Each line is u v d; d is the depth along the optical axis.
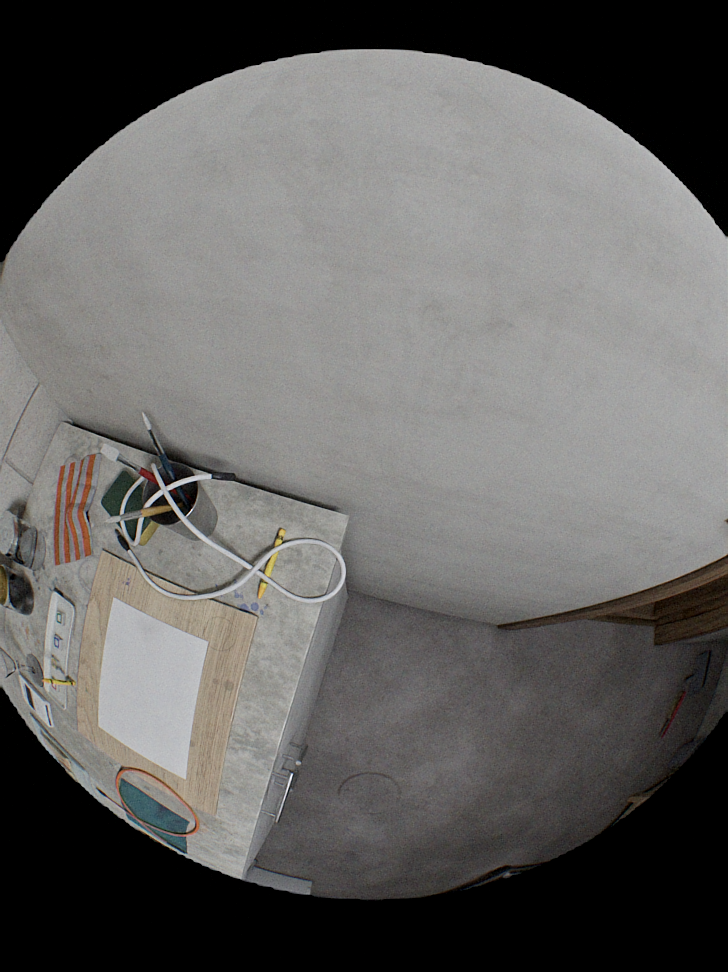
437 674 1.212
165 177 0.127
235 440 0.426
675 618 1.132
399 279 0.182
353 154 0.117
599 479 0.289
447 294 0.182
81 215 0.139
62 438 0.519
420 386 0.259
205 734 0.352
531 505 0.369
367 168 0.123
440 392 0.258
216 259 0.190
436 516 0.465
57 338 0.303
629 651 1.221
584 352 0.183
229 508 0.488
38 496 0.470
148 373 0.335
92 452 0.511
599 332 0.166
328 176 0.130
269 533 0.477
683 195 0.056
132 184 0.126
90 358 0.332
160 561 0.451
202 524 0.431
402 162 0.117
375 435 0.334
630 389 0.191
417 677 1.206
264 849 0.788
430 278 0.176
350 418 0.320
